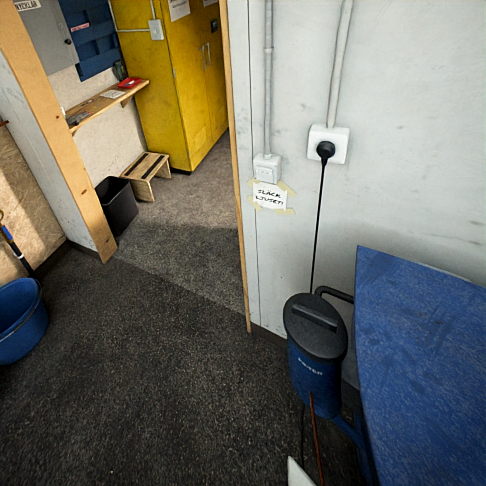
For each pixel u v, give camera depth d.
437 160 0.667
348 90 0.669
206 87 2.523
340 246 0.920
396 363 0.569
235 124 0.864
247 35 0.711
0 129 1.553
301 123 0.764
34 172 1.718
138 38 2.062
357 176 0.769
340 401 0.750
